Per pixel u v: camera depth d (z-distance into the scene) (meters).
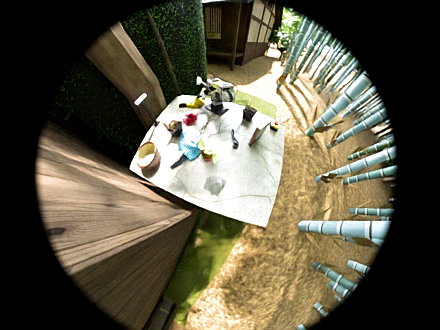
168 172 0.671
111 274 0.067
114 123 0.639
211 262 1.203
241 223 1.362
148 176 0.664
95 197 0.171
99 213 0.139
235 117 0.777
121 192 0.360
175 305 0.764
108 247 0.088
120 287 0.078
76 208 0.081
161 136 0.739
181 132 0.707
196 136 0.684
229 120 0.768
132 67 0.320
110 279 0.060
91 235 0.075
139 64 0.345
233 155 0.698
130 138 0.971
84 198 0.124
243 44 1.688
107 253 0.076
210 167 0.679
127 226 0.193
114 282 0.067
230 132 0.740
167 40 0.451
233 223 1.363
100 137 0.761
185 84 1.351
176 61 0.821
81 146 0.351
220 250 1.262
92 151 0.490
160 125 0.767
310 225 0.724
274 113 1.843
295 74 1.563
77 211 0.079
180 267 1.157
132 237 0.168
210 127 0.750
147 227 0.262
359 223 0.209
